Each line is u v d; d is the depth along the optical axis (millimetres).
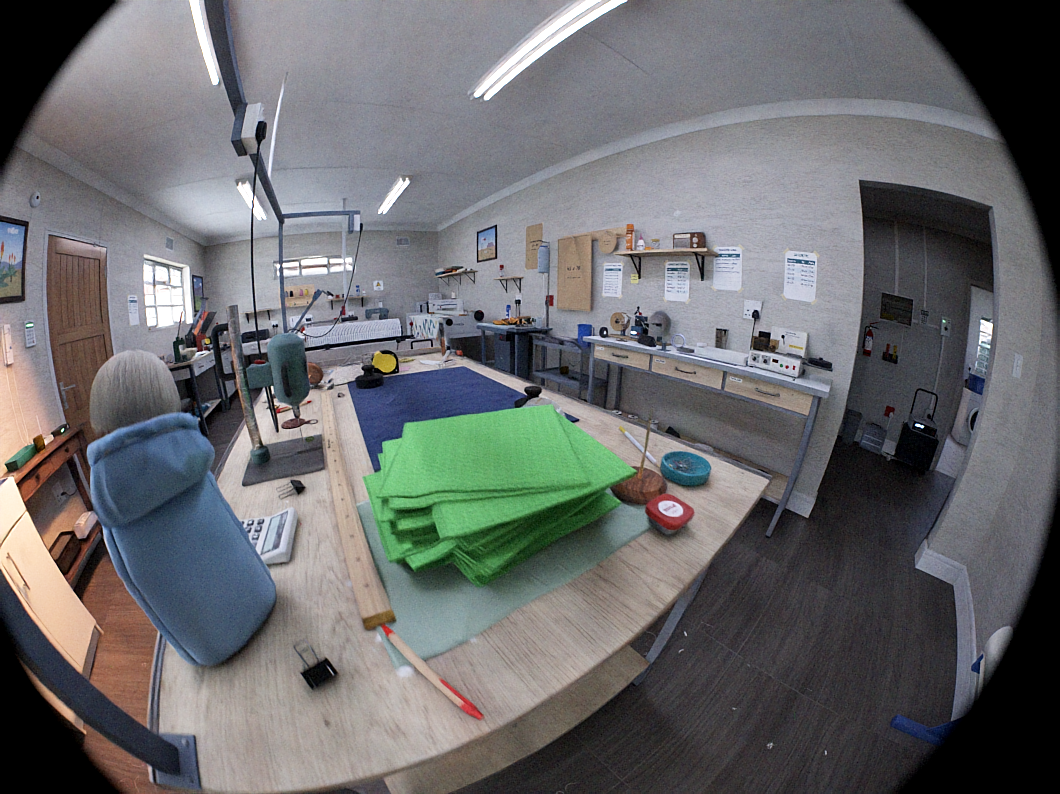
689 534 394
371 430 737
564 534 394
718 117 1361
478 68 1226
